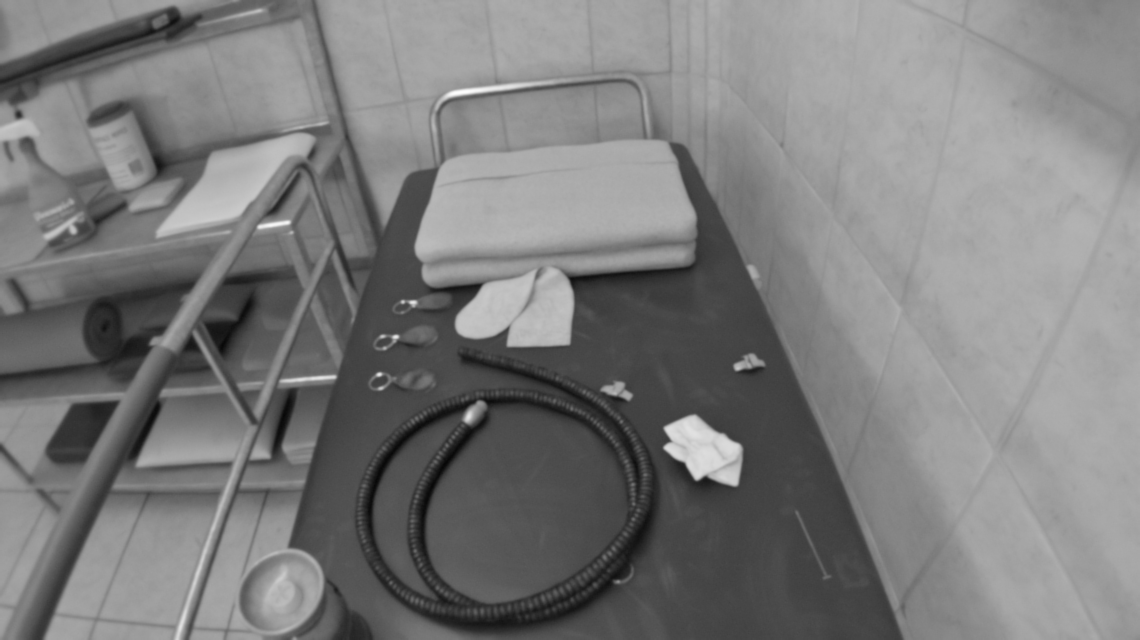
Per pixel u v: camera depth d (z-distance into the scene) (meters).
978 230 0.478
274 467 1.464
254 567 0.436
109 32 0.872
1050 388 0.399
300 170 0.830
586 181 0.940
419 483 0.614
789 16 0.833
